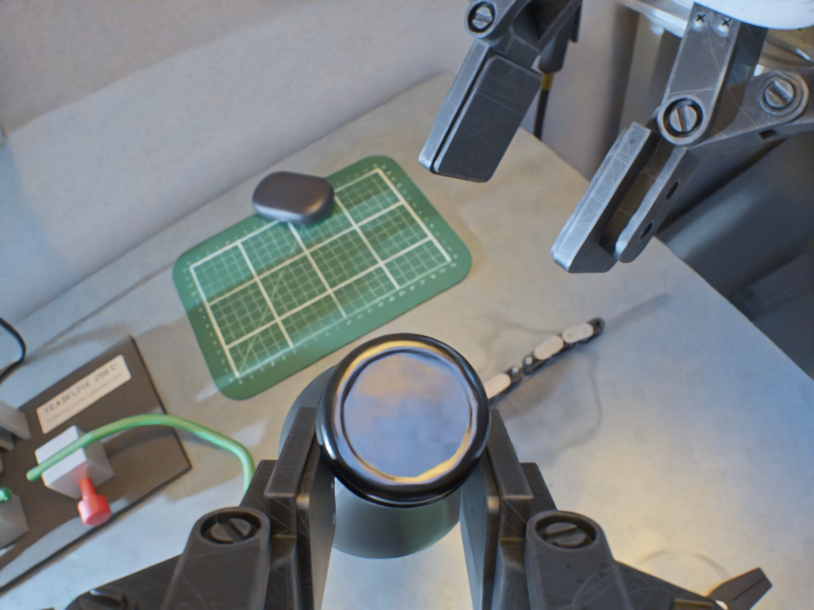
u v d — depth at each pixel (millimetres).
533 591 76
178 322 517
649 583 82
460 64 662
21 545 419
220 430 458
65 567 415
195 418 466
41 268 533
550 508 104
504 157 562
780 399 407
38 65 407
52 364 513
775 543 358
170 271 548
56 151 465
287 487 95
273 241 544
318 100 588
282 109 572
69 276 559
